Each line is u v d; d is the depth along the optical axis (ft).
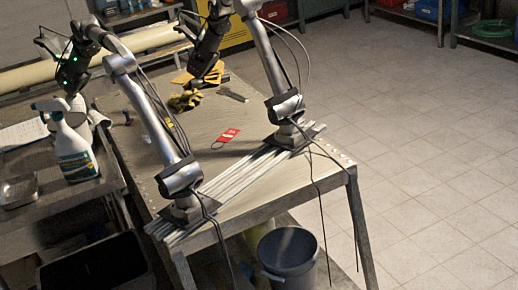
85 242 6.957
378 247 7.384
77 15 14.543
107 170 5.086
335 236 7.736
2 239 4.870
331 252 7.457
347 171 4.787
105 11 13.755
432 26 14.628
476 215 7.616
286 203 4.684
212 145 5.631
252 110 6.207
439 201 8.029
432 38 13.853
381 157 9.350
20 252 5.008
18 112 6.811
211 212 4.463
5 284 4.987
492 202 7.803
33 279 8.043
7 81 7.172
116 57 4.292
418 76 11.987
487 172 8.454
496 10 13.082
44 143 5.859
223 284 5.561
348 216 8.084
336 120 10.823
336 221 8.029
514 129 9.413
